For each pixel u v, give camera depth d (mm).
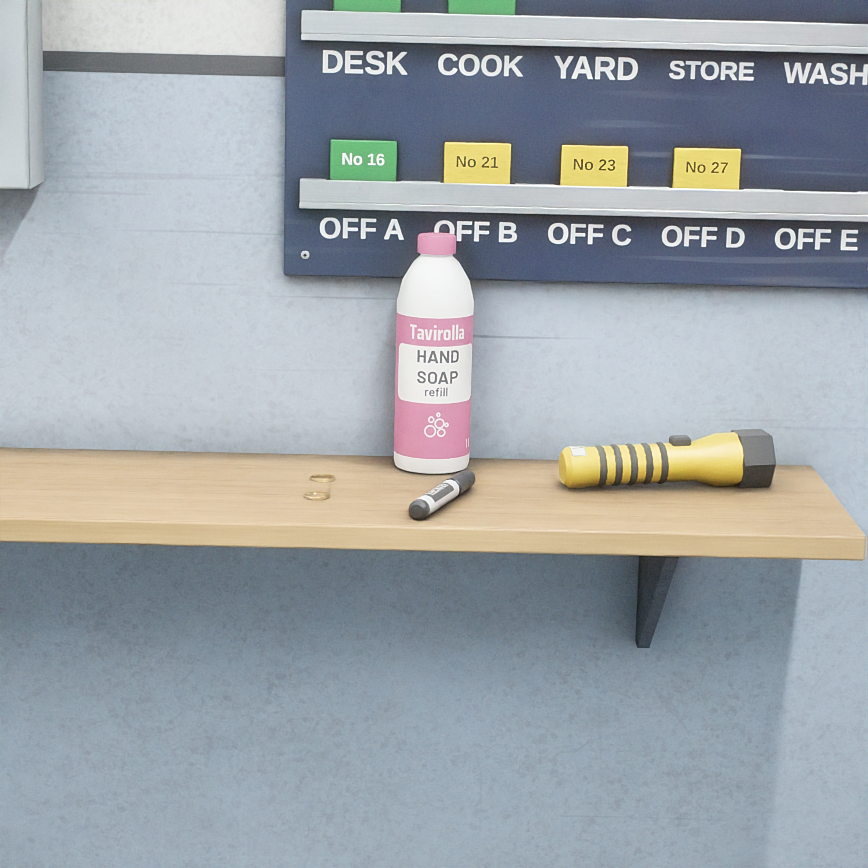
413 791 2112
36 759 2103
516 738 2101
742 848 2126
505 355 2021
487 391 2028
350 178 1964
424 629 2077
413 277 1942
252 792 2112
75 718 2095
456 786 2111
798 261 1989
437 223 1980
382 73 1951
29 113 1903
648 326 2016
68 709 2093
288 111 1958
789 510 1871
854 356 2023
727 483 1941
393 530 1789
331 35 1930
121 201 1989
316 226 1980
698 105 1959
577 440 2039
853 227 1983
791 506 1885
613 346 2020
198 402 2029
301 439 2037
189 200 1989
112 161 1981
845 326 2017
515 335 2017
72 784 2109
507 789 2112
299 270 1989
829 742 2104
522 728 2099
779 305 2013
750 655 2084
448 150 1959
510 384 2027
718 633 2080
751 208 1965
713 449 1930
